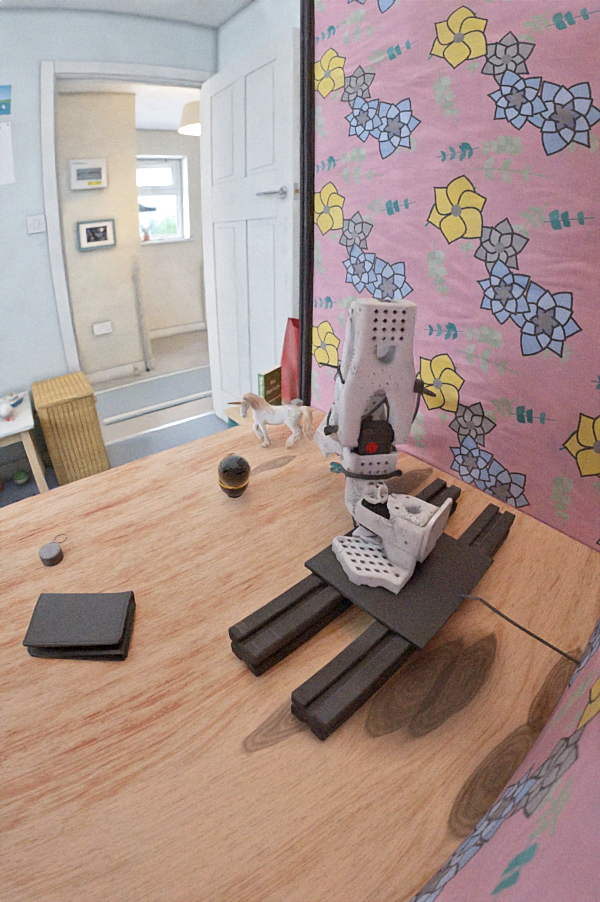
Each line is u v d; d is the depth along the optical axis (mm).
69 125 2142
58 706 271
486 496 558
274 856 180
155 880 157
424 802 210
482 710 274
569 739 162
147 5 1176
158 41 1379
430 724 270
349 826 199
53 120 1302
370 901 147
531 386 463
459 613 375
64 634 323
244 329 1949
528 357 455
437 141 441
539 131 335
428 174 473
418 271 546
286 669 328
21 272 1532
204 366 3387
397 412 365
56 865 151
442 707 283
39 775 211
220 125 1606
